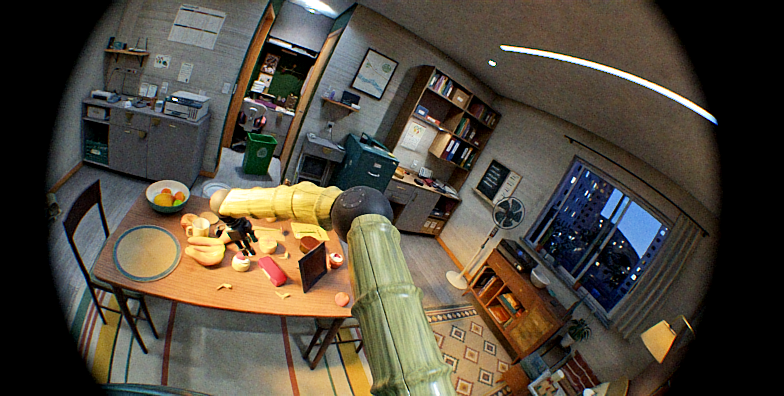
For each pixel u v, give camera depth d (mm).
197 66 1836
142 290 552
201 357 990
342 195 438
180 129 1730
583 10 638
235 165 3055
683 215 1070
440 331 2136
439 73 2725
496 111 3169
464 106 3001
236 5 1657
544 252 2473
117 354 610
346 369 1429
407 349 247
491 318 2411
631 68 717
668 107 658
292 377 1206
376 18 2267
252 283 887
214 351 1075
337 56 2385
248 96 3492
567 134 2352
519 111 2997
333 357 1474
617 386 965
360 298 303
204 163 2420
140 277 576
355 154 2616
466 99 2926
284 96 3802
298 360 1334
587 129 2081
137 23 1183
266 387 1064
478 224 3316
